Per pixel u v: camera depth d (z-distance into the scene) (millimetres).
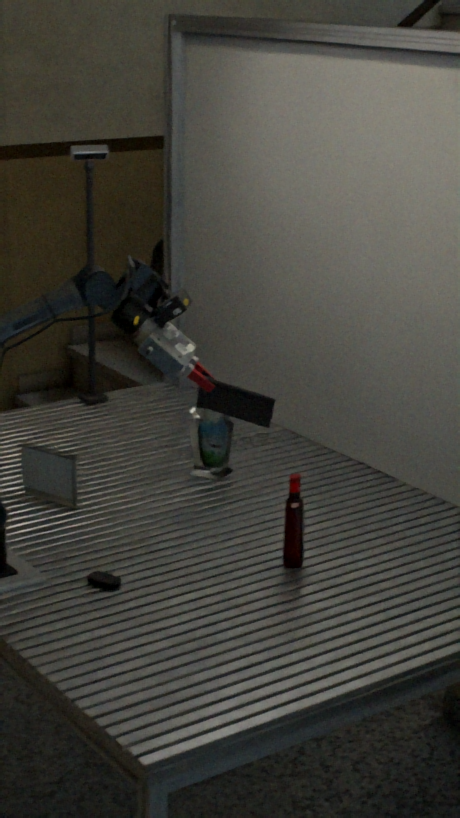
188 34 3330
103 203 5819
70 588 2407
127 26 5652
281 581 2447
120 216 5884
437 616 2320
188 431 3238
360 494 2863
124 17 5632
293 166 3072
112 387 5651
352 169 2904
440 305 2748
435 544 2617
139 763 1880
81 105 5633
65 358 5921
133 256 5975
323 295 3061
